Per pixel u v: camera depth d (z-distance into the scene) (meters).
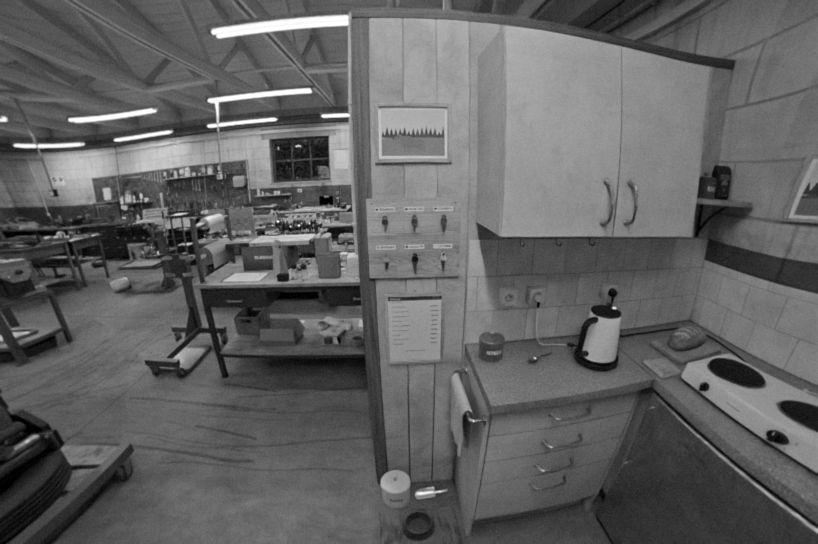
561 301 1.343
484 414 1.052
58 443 1.226
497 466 1.128
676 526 0.827
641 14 1.548
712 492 0.726
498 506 1.216
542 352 1.273
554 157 0.872
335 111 6.390
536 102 0.824
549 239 1.258
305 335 2.749
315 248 2.697
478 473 1.131
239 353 2.430
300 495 1.489
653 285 1.366
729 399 0.784
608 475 1.280
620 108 0.840
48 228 5.803
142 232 4.176
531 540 1.219
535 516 1.347
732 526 0.681
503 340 1.215
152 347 2.830
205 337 3.119
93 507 1.267
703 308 1.360
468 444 1.163
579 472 1.201
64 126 5.181
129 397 2.068
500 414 1.046
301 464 1.701
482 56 0.985
